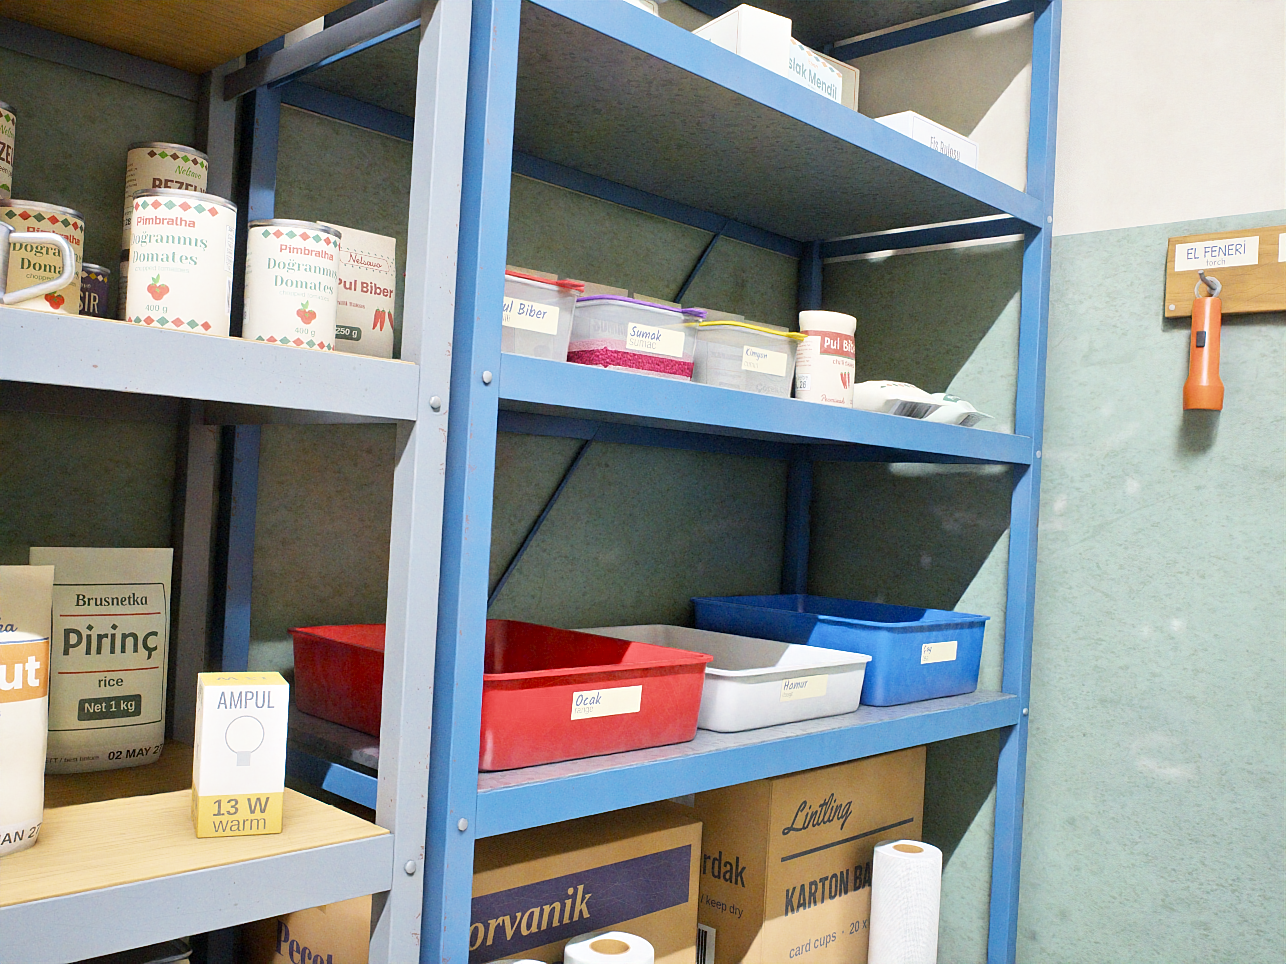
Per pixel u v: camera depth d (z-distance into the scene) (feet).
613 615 5.605
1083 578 5.496
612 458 5.569
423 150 3.087
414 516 3.049
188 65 3.949
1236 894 4.962
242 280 4.108
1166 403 5.265
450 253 3.105
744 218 6.046
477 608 3.204
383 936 3.052
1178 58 5.292
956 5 5.862
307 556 4.437
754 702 4.299
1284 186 4.958
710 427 5.494
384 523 4.677
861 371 6.411
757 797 4.858
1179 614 5.184
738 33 4.046
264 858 2.781
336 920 3.780
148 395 3.953
